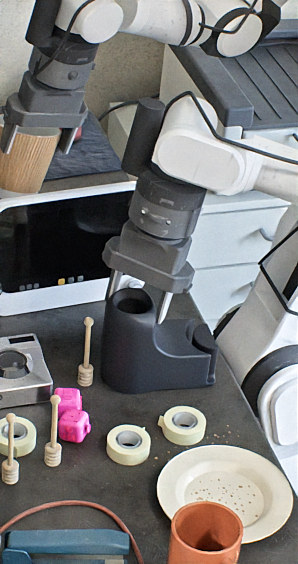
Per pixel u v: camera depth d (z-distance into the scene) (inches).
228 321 80.68
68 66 69.25
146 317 65.95
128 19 70.30
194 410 66.86
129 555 59.38
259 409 78.17
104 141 89.09
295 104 93.52
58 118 72.37
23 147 73.81
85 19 66.33
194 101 63.29
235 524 57.04
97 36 67.62
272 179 62.04
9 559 57.21
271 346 77.36
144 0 70.25
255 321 78.67
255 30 73.91
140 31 71.16
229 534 57.78
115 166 86.58
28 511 60.74
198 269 96.08
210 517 57.95
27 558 57.14
